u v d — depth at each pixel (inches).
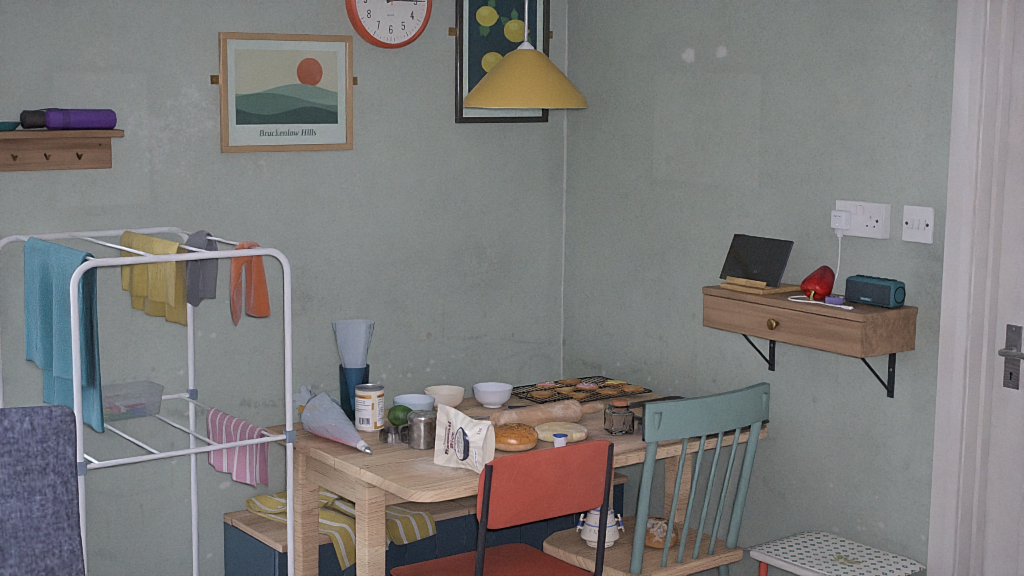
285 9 154.67
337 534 149.77
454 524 159.74
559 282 181.39
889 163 139.26
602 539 134.80
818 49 145.26
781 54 149.30
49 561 110.67
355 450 137.25
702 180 160.16
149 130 147.44
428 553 158.15
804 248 148.87
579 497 131.50
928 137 135.37
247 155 154.18
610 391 159.19
